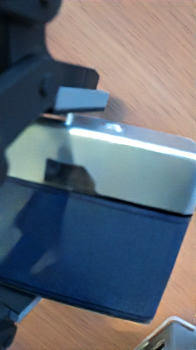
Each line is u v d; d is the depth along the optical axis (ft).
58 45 0.407
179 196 0.259
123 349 0.576
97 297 0.314
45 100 0.200
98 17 0.384
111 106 0.422
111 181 0.267
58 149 0.267
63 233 0.295
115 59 0.399
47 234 0.299
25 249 0.311
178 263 0.484
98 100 0.294
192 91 0.393
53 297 0.326
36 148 0.270
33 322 0.598
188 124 0.409
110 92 0.416
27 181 0.283
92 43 0.398
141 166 0.257
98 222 0.283
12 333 0.307
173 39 0.376
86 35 0.395
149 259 0.286
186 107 0.402
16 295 0.336
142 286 0.298
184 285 0.496
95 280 0.307
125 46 0.391
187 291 0.499
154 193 0.263
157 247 0.280
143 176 0.260
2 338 0.285
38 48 0.193
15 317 0.318
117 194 0.270
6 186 0.290
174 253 0.282
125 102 0.416
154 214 0.269
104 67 0.406
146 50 0.387
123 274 0.298
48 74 0.189
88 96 0.269
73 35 0.399
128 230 0.280
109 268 0.298
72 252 0.300
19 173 0.282
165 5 0.363
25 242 0.308
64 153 0.267
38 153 0.272
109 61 0.402
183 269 0.486
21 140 0.271
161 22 0.371
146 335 0.551
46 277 0.318
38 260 0.313
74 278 0.311
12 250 0.315
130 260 0.290
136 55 0.392
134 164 0.258
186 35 0.371
